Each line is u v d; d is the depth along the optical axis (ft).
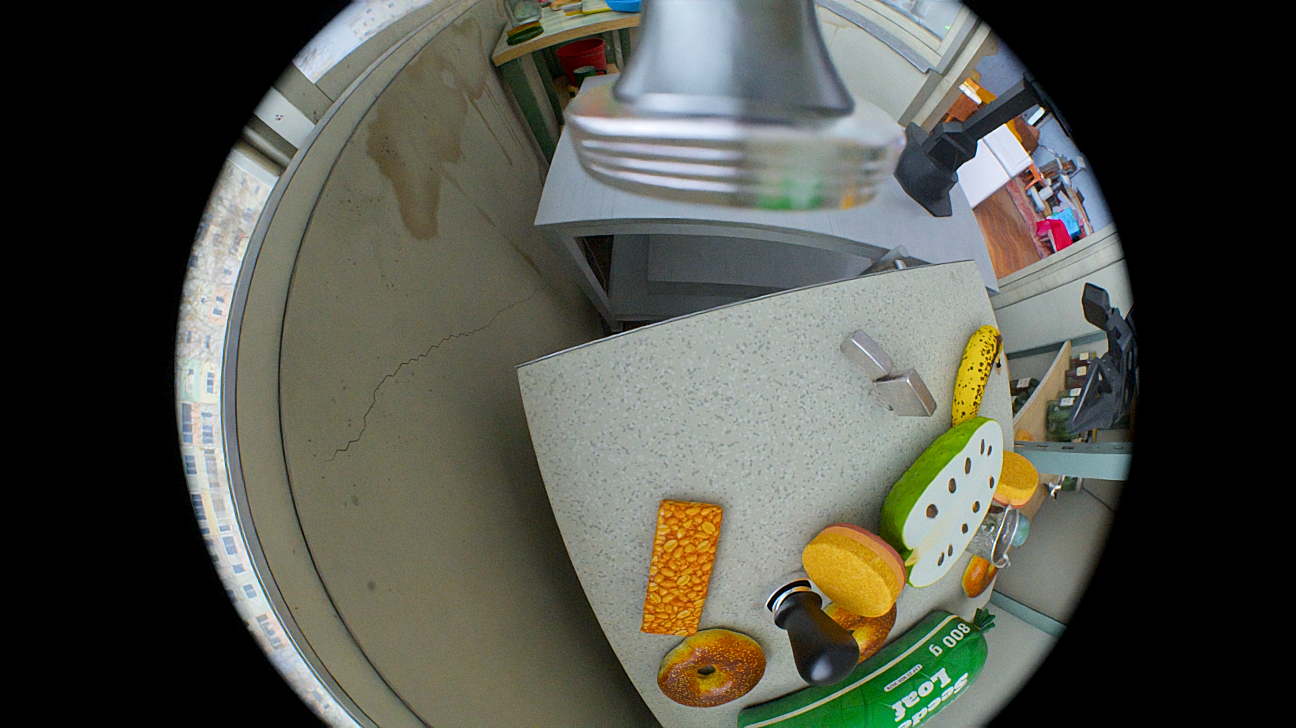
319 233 0.233
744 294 2.667
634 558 0.603
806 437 0.615
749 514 0.603
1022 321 1.409
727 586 0.584
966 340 0.610
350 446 0.298
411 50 0.279
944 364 0.609
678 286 2.580
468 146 0.833
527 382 0.657
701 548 0.555
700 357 0.645
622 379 0.647
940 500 0.388
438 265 0.660
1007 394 0.574
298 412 0.198
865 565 0.360
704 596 0.541
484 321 0.895
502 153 1.220
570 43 2.796
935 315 0.625
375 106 0.263
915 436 0.595
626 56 2.377
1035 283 1.136
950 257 1.078
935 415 0.596
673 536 0.559
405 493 0.396
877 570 0.342
